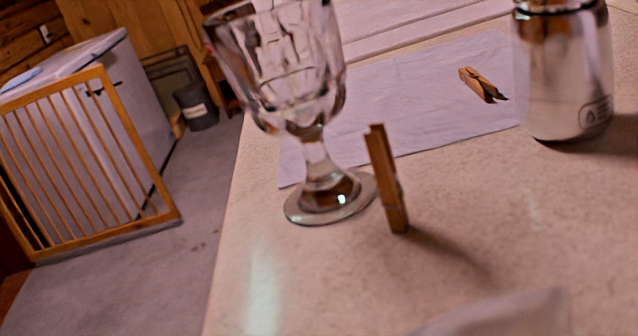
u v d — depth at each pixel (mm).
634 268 216
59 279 2198
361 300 254
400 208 285
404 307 241
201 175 2777
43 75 2143
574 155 312
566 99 301
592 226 251
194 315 1705
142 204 2553
